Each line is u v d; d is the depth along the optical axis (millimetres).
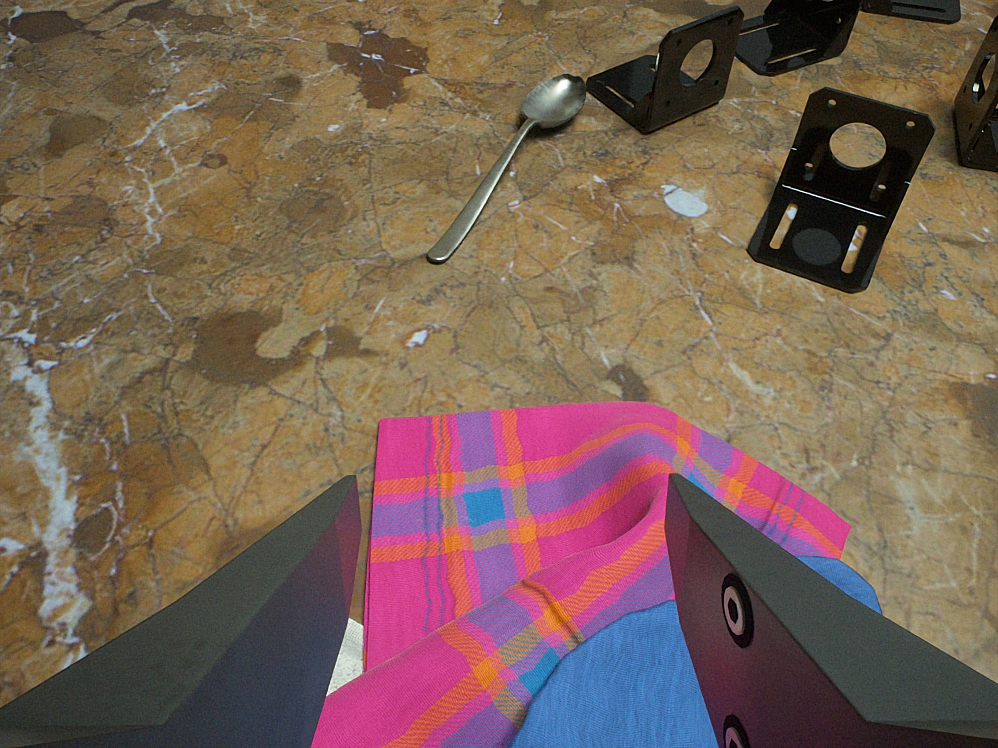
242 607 87
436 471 269
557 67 429
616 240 346
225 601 89
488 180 357
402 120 398
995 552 257
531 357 305
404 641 232
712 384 298
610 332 313
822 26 442
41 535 258
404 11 463
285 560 97
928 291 329
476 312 319
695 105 396
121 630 239
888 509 266
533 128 395
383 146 385
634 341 311
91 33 445
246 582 92
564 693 206
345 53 435
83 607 243
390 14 461
